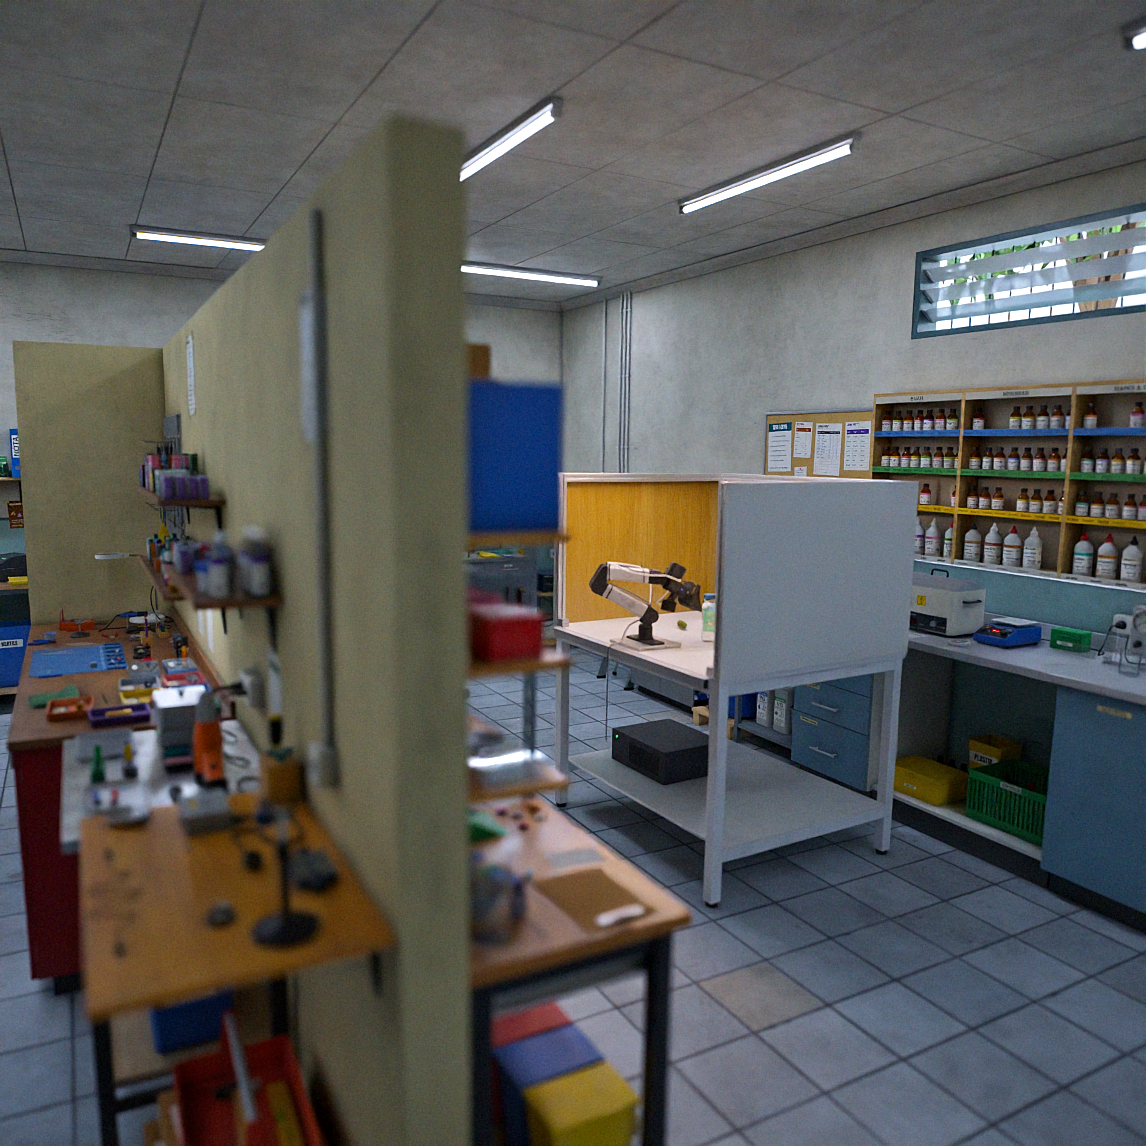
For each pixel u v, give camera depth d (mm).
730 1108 2421
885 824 3960
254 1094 2076
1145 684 3361
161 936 1501
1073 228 4009
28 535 4381
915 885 3702
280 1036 2174
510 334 7869
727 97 3317
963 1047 2680
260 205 4891
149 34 2850
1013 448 4191
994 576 4417
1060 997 2933
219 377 2916
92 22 2768
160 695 2731
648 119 3553
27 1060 2556
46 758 2756
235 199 4775
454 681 1492
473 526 1511
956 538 4437
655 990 1822
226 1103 2045
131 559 4612
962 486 4410
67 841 2021
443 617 1469
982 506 4337
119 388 4486
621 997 2915
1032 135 3640
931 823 4169
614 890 1892
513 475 1533
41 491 4383
